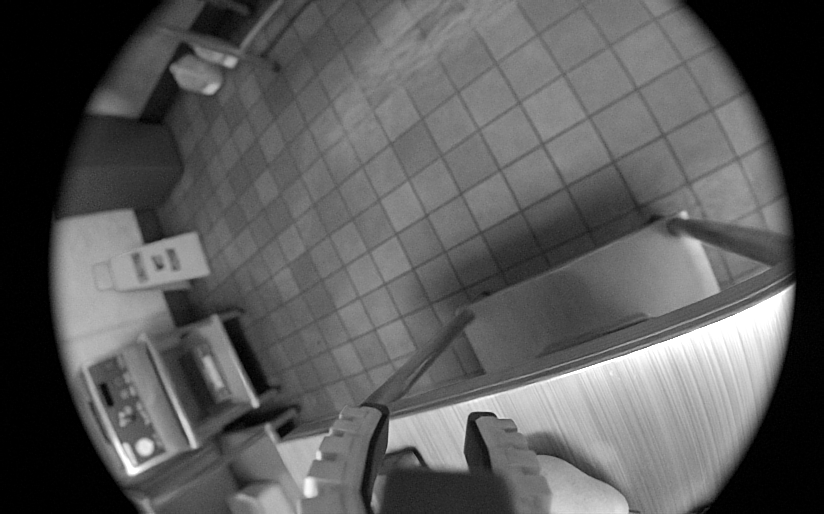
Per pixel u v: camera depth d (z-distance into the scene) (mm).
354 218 1394
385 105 1239
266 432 1560
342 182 1389
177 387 1849
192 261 1873
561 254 1061
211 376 1669
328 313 1558
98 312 1637
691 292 718
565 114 979
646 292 764
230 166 1695
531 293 890
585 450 243
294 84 1413
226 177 1724
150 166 1698
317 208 1474
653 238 738
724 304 200
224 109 1649
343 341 1548
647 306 768
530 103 1018
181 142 1877
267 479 1677
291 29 1371
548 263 1083
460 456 296
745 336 183
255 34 1187
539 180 1050
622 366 222
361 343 1501
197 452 1724
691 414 205
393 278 1362
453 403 290
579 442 245
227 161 1700
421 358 678
